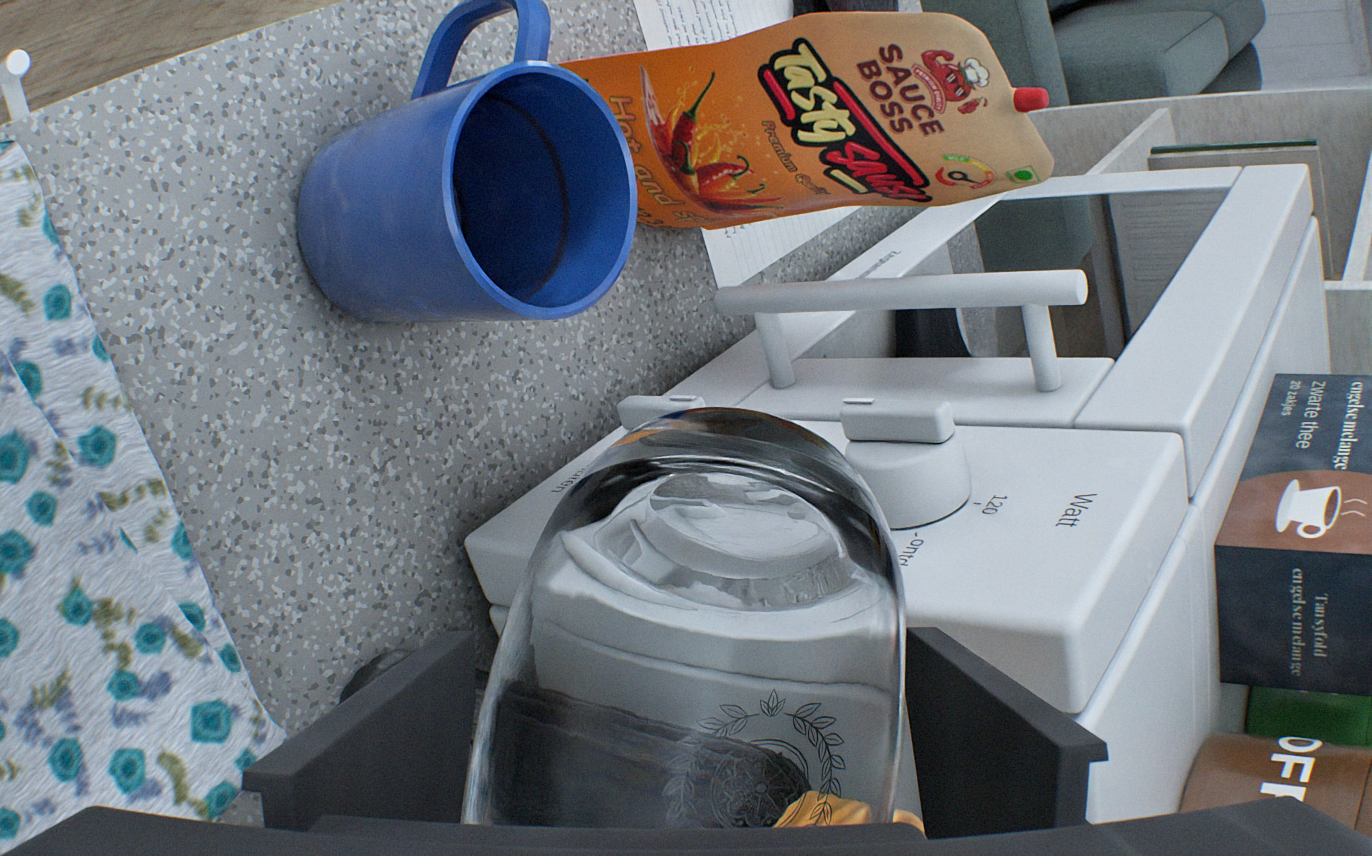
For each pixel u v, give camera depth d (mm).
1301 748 349
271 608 376
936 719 139
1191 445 341
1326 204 1332
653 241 520
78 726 309
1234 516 373
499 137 394
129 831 70
